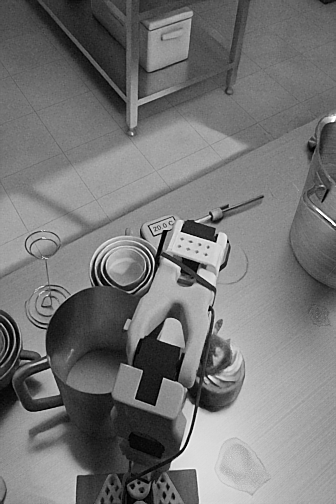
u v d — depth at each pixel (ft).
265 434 1.943
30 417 1.918
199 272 1.396
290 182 2.781
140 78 7.127
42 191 6.481
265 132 7.496
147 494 1.543
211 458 1.876
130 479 1.507
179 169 6.895
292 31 9.306
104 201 6.452
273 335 2.204
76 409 1.698
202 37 7.892
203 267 1.411
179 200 2.642
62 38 8.625
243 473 1.851
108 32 7.792
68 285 2.284
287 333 2.215
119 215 6.330
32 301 2.221
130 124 7.046
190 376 1.159
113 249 2.162
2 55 8.212
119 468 1.832
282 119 7.711
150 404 1.119
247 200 2.626
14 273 2.301
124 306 1.827
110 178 6.702
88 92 7.772
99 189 6.570
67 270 2.332
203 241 1.449
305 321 2.258
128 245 2.201
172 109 7.662
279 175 2.808
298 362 2.135
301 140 3.002
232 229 2.549
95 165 6.829
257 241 2.514
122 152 7.018
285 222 2.603
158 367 1.158
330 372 2.117
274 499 1.804
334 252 2.211
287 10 9.772
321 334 2.224
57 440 1.875
